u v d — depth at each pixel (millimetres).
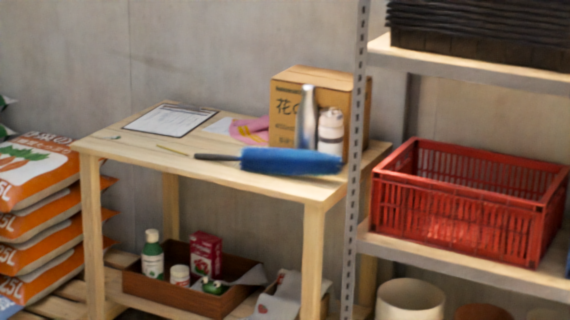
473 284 3300
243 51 3429
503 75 2510
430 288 3118
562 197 2927
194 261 3501
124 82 3714
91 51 3740
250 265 3509
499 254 2749
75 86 3831
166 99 3648
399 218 3000
